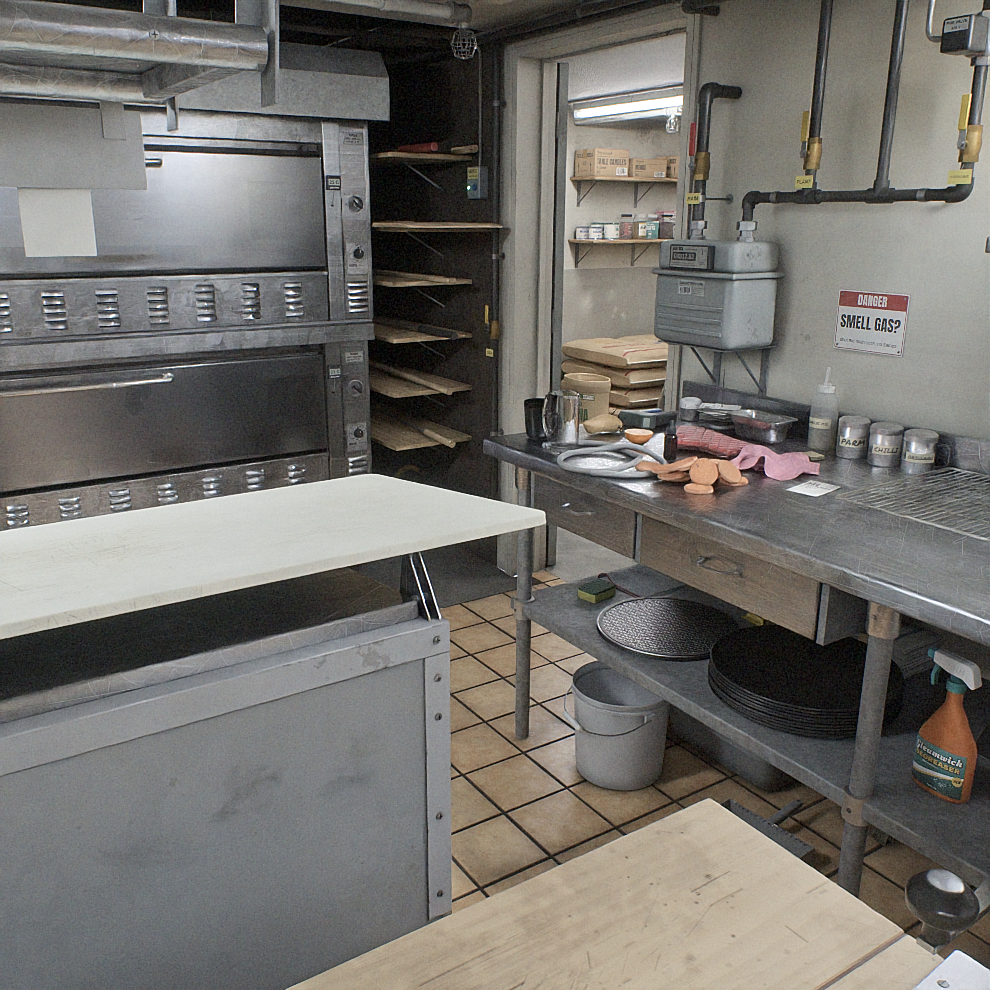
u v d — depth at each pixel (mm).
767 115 2509
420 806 995
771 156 2518
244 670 849
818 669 2075
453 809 2382
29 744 751
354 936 988
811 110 2243
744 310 2458
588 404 5869
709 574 1930
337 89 3227
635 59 4026
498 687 2999
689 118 2721
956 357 2170
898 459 2240
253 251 3348
